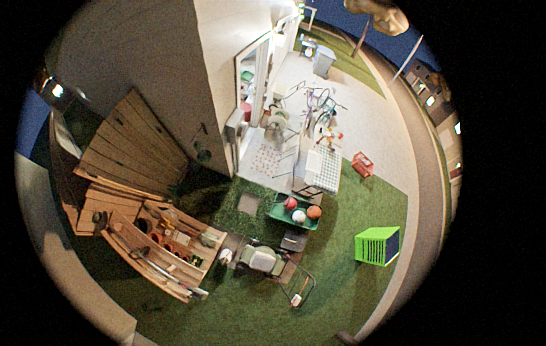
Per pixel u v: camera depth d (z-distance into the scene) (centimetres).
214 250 137.6
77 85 150.7
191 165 243.0
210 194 243.4
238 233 219.6
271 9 80.0
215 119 97.5
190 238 142.8
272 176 259.8
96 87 123.0
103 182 89.3
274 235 208.5
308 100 336.3
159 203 190.0
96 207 86.0
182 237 142.7
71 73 98.6
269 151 280.6
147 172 152.3
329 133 206.2
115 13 21.8
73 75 104.3
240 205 239.5
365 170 236.2
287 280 177.9
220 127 109.1
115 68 72.1
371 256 134.5
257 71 172.3
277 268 168.0
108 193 101.4
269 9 76.6
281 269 167.3
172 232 144.7
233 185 246.0
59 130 212.5
